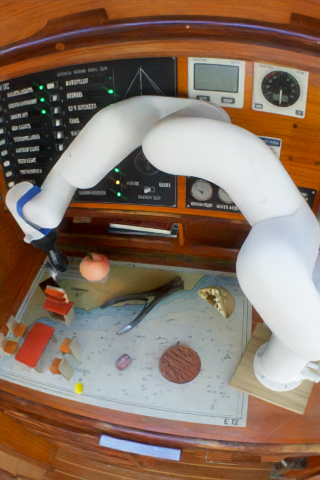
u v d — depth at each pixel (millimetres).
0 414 834
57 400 618
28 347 646
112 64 515
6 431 859
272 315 373
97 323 753
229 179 361
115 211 749
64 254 871
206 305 779
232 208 693
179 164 360
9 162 703
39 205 580
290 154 582
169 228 938
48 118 612
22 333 690
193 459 1239
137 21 205
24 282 855
